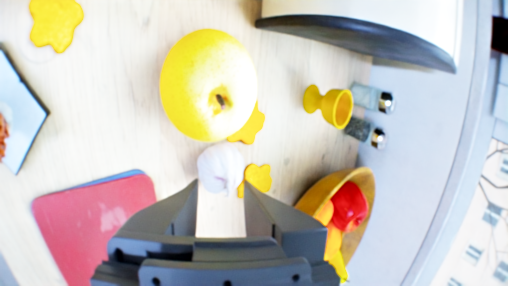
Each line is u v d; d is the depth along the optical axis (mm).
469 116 246
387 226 411
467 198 325
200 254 56
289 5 177
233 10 196
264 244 65
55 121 122
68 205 138
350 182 349
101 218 163
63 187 137
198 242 60
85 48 125
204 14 180
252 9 208
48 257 132
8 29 69
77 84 128
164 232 62
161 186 205
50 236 127
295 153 317
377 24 145
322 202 255
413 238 356
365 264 466
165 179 205
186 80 127
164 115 187
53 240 130
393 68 364
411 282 354
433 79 297
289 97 277
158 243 55
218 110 142
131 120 169
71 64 120
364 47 238
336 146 384
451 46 162
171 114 144
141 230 60
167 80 135
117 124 161
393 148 388
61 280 144
